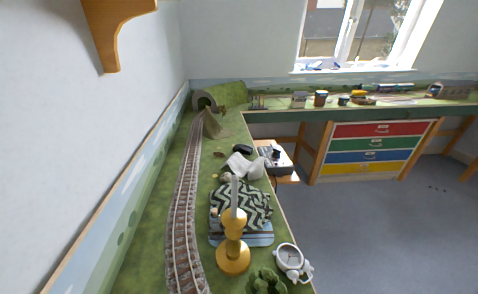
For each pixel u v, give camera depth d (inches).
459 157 87.17
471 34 65.48
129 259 17.33
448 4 60.29
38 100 10.83
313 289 15.03
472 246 51.47
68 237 12.53
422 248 51.21
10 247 9.06
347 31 68.86
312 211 62.97
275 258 16.85
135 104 24.00
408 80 71.84
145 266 16.76
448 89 59.64
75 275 11.57
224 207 20.83
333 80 70.11
